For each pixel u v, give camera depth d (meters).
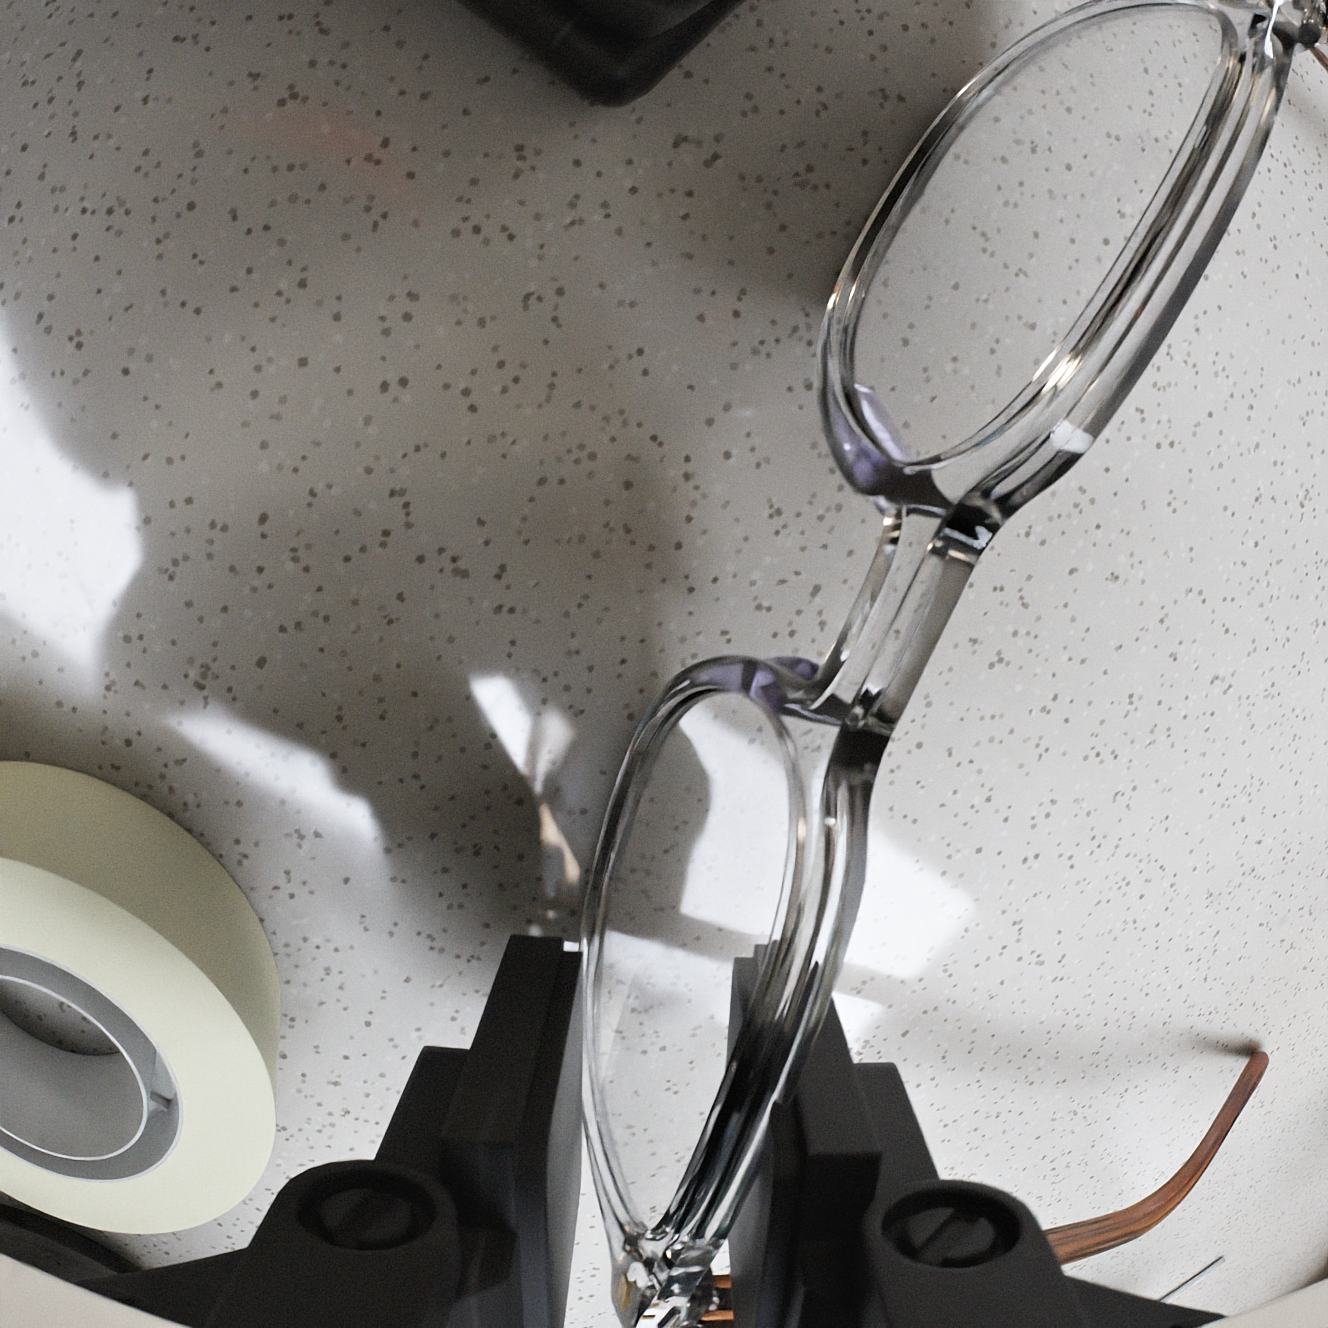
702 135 0.093
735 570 0.109
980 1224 0.062
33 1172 0.094
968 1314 0.051
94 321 0.085
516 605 0.105
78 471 0.089
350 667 0.103
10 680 0.094
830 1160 0.067
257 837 0.107
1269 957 0.159
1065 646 0.123
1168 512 0.120
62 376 0.086
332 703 0.104
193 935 0.092
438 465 0.098
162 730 0.100
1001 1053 0.147
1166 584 0.124
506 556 0.103
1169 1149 0.175
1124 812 0.136
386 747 0.107
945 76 0.095
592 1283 0.146
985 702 0.123
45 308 0.083
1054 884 0.137
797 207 0.097
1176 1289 0.213
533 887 0.117
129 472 0.091
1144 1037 0.156
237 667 0.100
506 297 0.094
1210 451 0.119
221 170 0.083
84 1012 0.088
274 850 0.108
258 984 0.102
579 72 0.080
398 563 0.101
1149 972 0.150
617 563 0.106
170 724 0.100
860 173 0.097
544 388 0.098
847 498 0.110
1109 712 0.129
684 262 0.097
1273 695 0.136
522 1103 0.072
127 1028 0.094
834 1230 0.068
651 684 0.112
